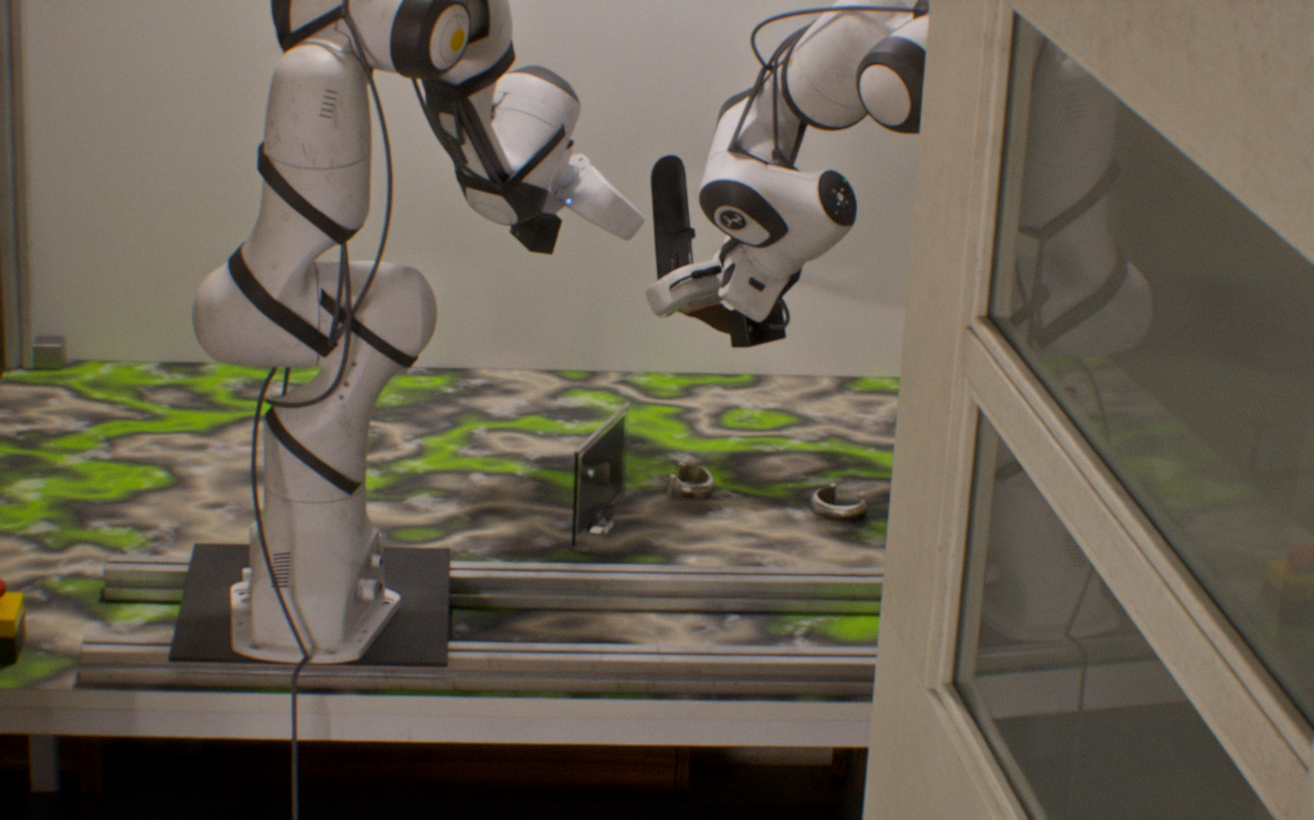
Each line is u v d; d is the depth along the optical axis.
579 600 3.144
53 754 3.984
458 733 2.962
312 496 2.928
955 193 1.840
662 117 3.743
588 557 3.284
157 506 3.363
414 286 2.892
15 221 3.707
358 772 4.291
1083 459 1.603
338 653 2.894
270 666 2.922
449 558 3.153
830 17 2.983
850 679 2.977
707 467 3.562
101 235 3.754
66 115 3.690
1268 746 1.316
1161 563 1.471
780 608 3.163
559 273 3.815
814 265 3.833
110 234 3.755
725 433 3.674
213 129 3.710
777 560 3.301
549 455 3.575
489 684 2.945
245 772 4.285
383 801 4.031
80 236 3.753
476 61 2.948
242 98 3.697
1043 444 1.670
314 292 2.862
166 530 3.298
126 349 3.816
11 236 3.711
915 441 1.954
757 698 2.964
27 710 2.922
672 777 4.329
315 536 2.932
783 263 3.290
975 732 1.856
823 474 3.557
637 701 2.949
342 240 2.809
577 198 3.267
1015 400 1.726
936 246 1.890
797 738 2.989
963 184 1.821
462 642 2.966
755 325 3.354
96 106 3.688
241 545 3.157
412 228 3.778
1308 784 1.257
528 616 3.127
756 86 3.231
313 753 4.275
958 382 1.856
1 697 2.903
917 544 1.953
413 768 4.294
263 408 3.682
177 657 2.886
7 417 3.609
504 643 2.969
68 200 3.733
